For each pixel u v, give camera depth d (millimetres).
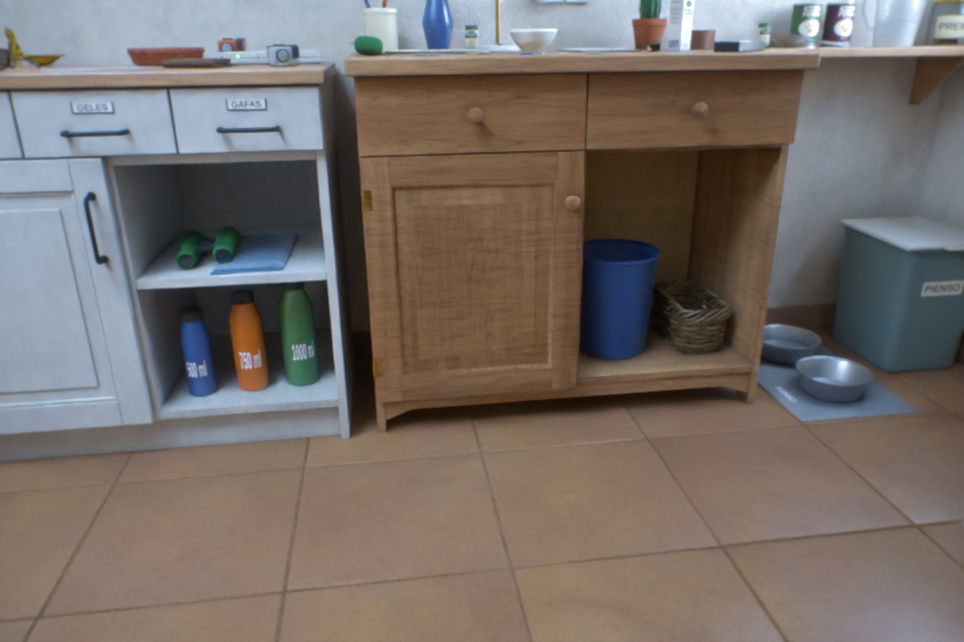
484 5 1907
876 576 1299
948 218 2171
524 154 1576
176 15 1815
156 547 1391
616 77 1546
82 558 1363
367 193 1557
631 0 1955
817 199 2236
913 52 1897
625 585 1283
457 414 1871
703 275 2127
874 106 2157
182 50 1679
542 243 1658
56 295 1523
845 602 1241
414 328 1685
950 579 1291
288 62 1579
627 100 1567
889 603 1237
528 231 1640
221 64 1539
